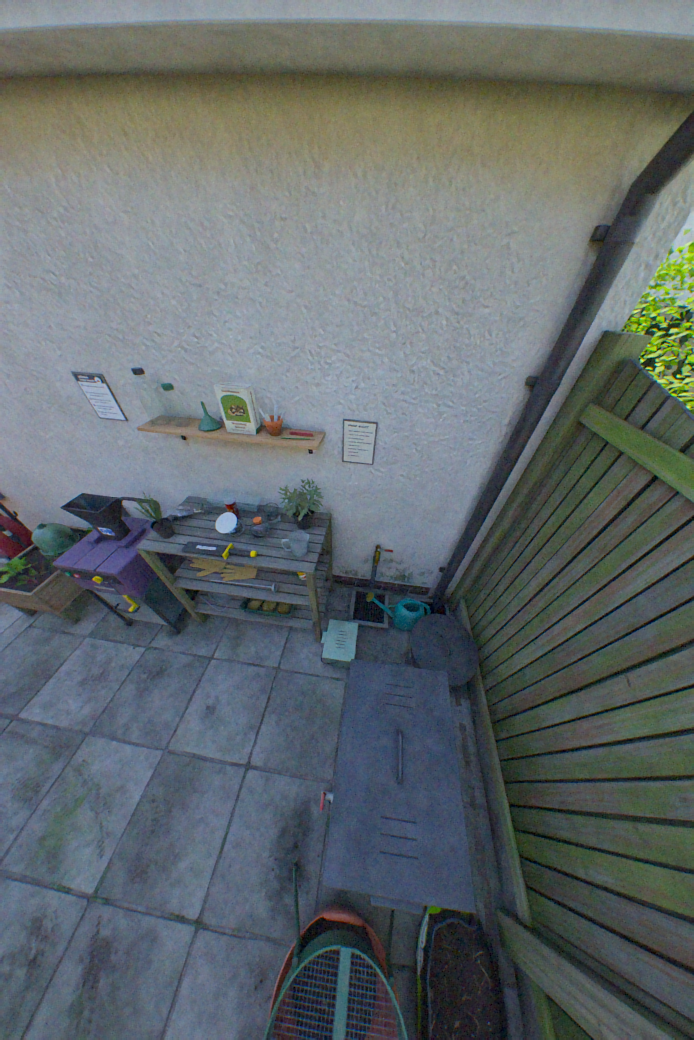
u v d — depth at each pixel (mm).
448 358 950
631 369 775
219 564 1580
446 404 1060
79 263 885
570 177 644
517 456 1084
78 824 1093
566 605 918
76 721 1358
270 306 908
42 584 1533
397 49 511
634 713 646
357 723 817
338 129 639
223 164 699
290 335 961
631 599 702
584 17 415
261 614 1683
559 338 825
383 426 1157
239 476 1456
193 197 748
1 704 1385
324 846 1101
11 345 1107
